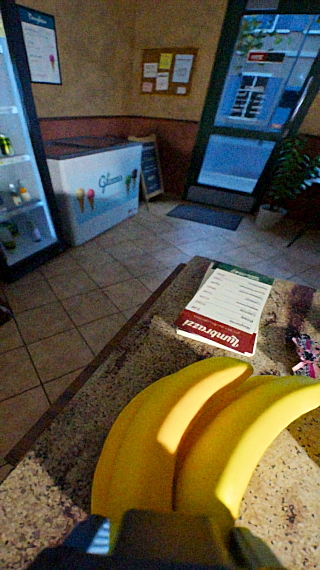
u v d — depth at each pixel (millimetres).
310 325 332
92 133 2224
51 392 1053
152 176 2659
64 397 260
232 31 1716
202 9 1663
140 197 3120
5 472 803
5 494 169
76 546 85
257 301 348
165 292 370
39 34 1346
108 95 2126
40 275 1706
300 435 217
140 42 1996
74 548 82
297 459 201
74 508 167
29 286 1606
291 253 2183
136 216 2619
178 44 1903
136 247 2091
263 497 178
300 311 354
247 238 2363
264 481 187
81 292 1590
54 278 1688
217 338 290
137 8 1806
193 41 1847
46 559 69
